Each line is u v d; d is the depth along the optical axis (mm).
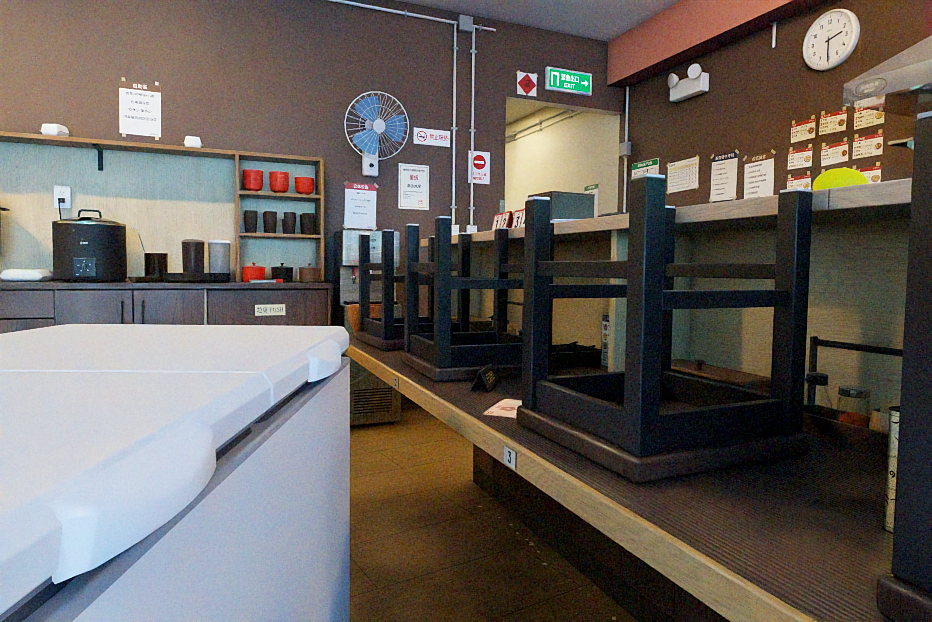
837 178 1104
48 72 3235
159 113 3454
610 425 835
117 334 1050
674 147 4217
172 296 3088
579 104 4572
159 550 438
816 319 1168
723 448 823
